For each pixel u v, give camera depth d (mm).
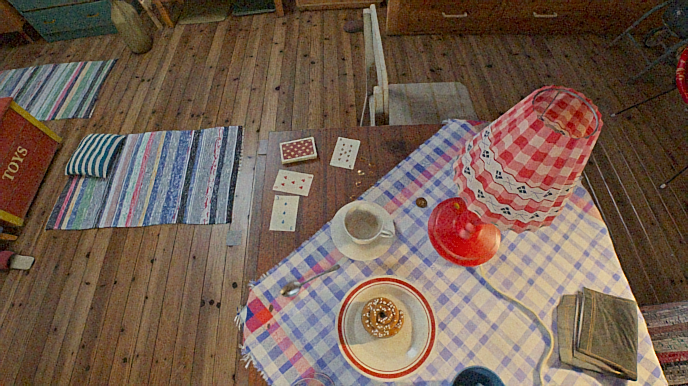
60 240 1524
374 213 664
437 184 736
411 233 683
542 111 405
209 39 2247
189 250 1466
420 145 792
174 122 1868
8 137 1492
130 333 1292
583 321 563
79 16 2227
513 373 539
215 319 1310
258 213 763
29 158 1608
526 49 2028
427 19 2027
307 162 785
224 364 1222
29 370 1227
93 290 1390
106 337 1286
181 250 1468
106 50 2288
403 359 556
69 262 1463
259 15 2356
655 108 1737
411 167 762
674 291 1241
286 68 2032
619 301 572
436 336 565
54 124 1936
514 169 370
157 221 1543
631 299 567
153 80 2069
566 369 535
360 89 1903
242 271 1407
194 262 1437
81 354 1255
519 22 2028
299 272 655
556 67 1934
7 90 2144
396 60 2016
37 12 2168
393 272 645
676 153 1577
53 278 1426
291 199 738
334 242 665
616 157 1586
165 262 1443
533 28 2066
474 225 601
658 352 741
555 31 2080
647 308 816
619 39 1927
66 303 1364
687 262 1296
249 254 715
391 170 760
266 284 646
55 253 1490
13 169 1515
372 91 1317
